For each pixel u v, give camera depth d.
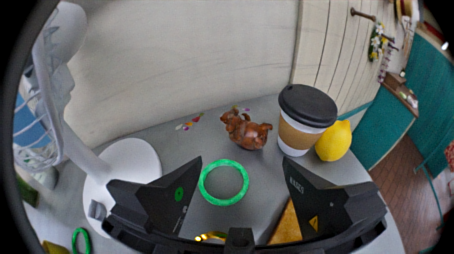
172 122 0.291
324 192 0.057
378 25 0.189
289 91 0.167
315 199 0.064
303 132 0.156
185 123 0.285
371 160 0.834
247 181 0.180
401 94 0.437
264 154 0.221
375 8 0.146
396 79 0.437
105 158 0.186
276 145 0.232
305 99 0.153
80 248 0.073
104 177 0.142
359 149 0.982
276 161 0.210
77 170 0.197
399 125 0.491
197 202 0.172
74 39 0.058
